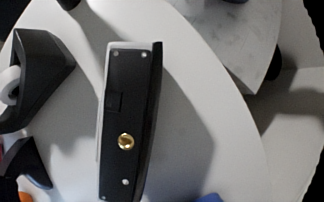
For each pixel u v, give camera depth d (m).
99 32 0.137
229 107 0.108
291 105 0.261
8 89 0.113
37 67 0.104
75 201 0.174
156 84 0.066
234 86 0.105
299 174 0.082
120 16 0.129
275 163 0.198
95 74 0.143
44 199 0.203
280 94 0.366
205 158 0.118
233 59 0.209
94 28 0.139
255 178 0.100
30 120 0.177
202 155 0.119
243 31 0.194
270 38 0.171
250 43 0.192
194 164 0.122
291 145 0.175
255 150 0.100
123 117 0.072
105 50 0.137
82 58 0.146
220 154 0.113
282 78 0.410
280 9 0.137
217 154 0.114
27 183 0.214
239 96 0.104
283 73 0.421
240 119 0.105
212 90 0.112
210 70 0.111
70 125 0.159
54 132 0.168
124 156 0.073
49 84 0.134
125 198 0.076
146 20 0.122
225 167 0.112
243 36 0.195
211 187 0.117
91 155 0.154
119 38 0.132
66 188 0.176
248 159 0.103
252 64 0.196
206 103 0.114
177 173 0.127
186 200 0.126
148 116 0.069
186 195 0.126
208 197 0.111
